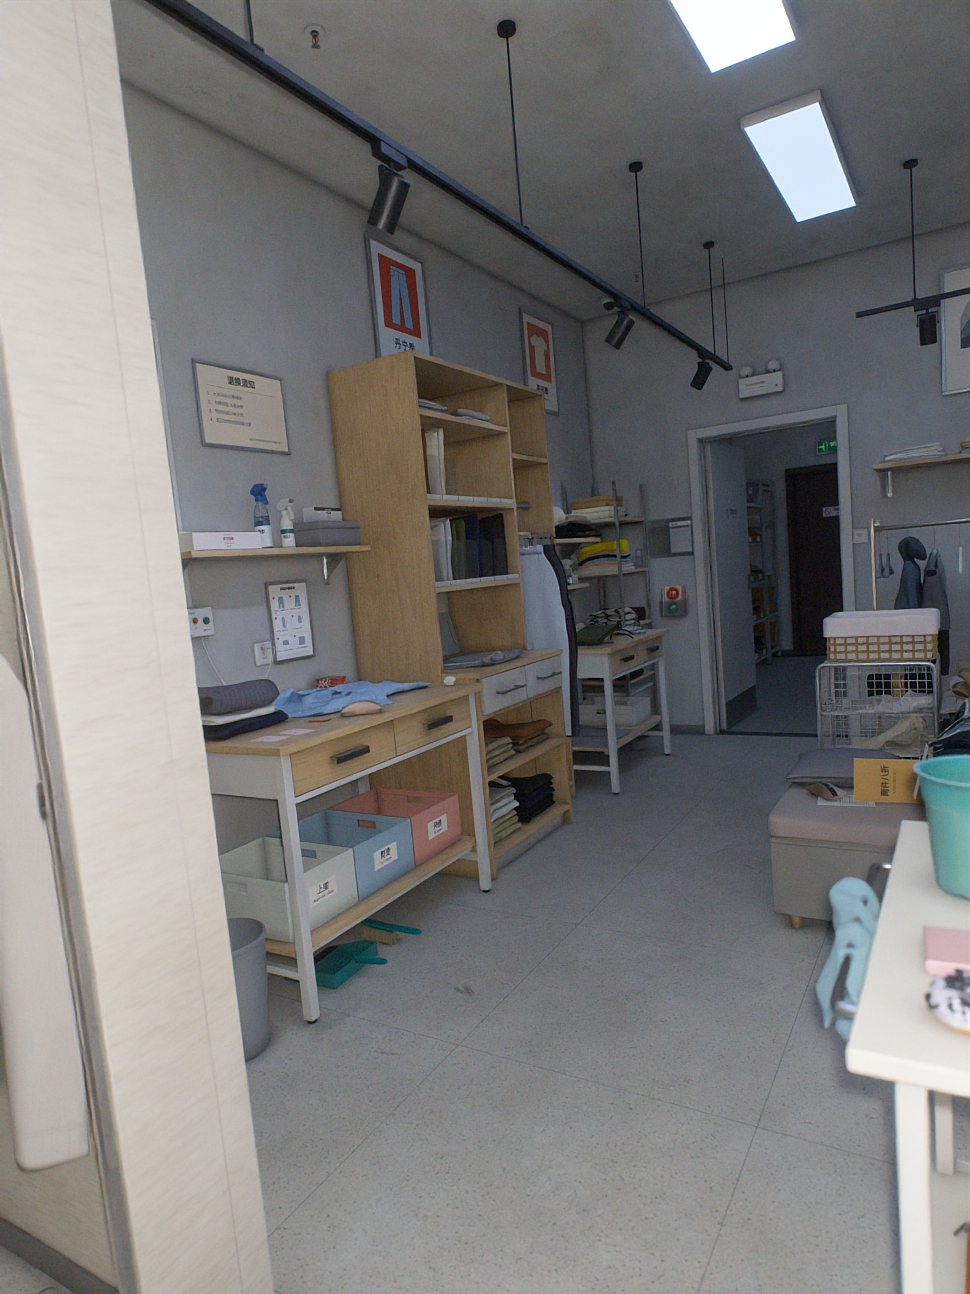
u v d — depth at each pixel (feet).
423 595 11.101
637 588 19.265
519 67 9.156
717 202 13.184
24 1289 5.114
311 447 11.158
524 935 9.405
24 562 3.330
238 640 9.983
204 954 4.005
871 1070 2.455
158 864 3.791
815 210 13.536
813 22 8.826
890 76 10.000
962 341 15.277
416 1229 5.309
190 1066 3.921
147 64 8.537
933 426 15.725
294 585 10.805
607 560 17.822
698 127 10.798
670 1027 7.319
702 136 11.042
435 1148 6.043
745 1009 7.498
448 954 9.104
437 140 10.541
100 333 3.593
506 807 11.909
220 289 9.854
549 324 17.495
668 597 18.821
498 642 13.518
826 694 11.245
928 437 15.793
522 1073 6.846
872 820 8.423
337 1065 7.194
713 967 8.304
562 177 11.857
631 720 16.356
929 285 15.445
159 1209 3.758
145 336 3.789
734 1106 6.209
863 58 9.573
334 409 11.454
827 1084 6.365
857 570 16.762
